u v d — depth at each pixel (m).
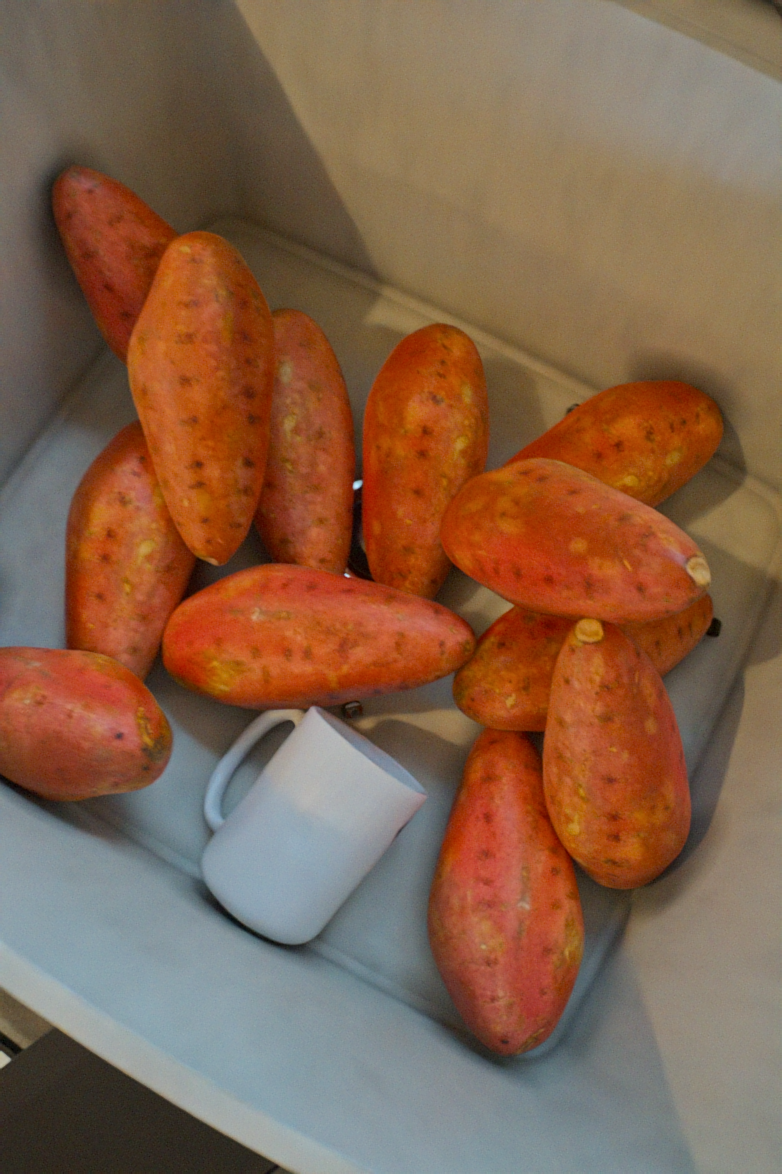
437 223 0.580
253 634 0.509
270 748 0.571
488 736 0.539
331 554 0.564
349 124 0.537
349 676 0.496
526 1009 0.454
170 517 0.533
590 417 0.553
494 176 0.516
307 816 0.467
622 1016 0.453
